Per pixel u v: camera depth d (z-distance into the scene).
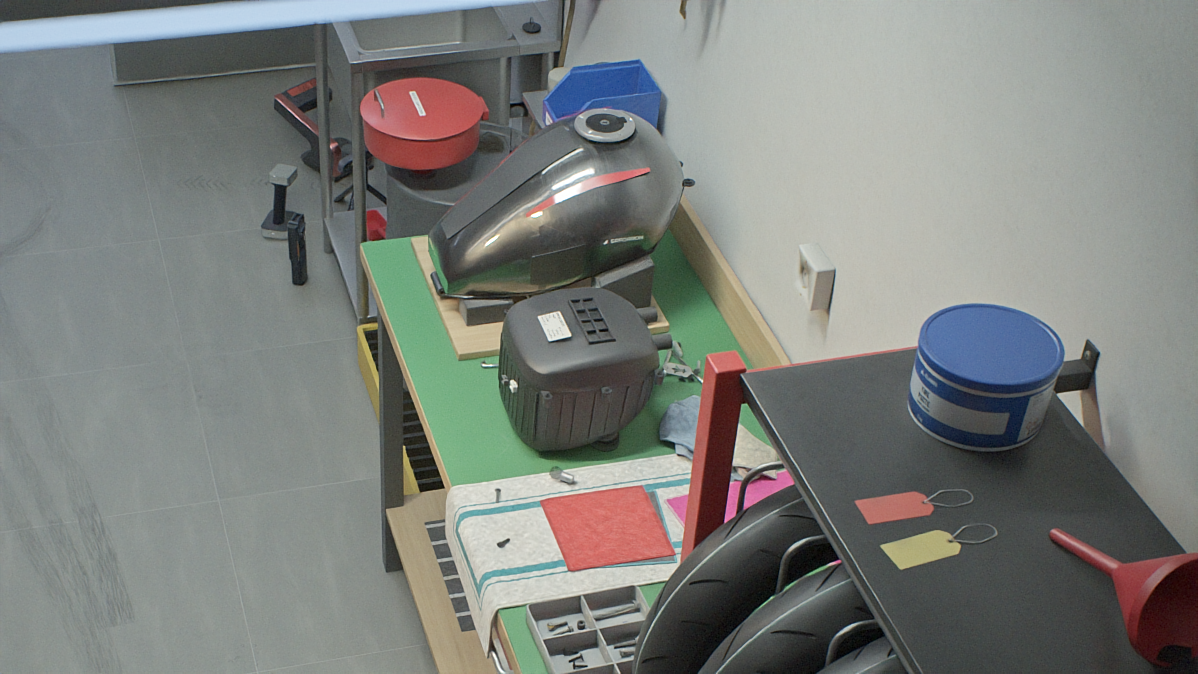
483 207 3.487
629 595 2.984
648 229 3.423
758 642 2.193
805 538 2.261
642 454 3.278
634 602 2.961
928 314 2.812
